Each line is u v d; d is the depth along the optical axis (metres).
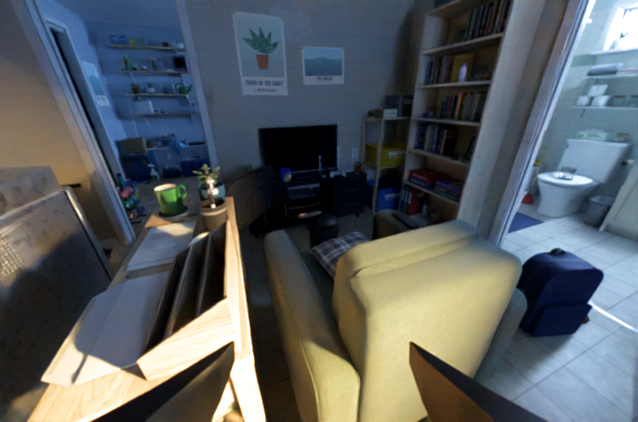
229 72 1.924
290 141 2.150
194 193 3.307
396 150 2.410
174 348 0.353
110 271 1.107
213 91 1.934
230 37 1.838
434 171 2.283
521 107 1.590
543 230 2.283
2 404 0.646
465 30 1.652
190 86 4.057
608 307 1.446
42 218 0.813
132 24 3.604
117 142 3.738
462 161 1.806
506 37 1.373
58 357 0.395
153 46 3.664
